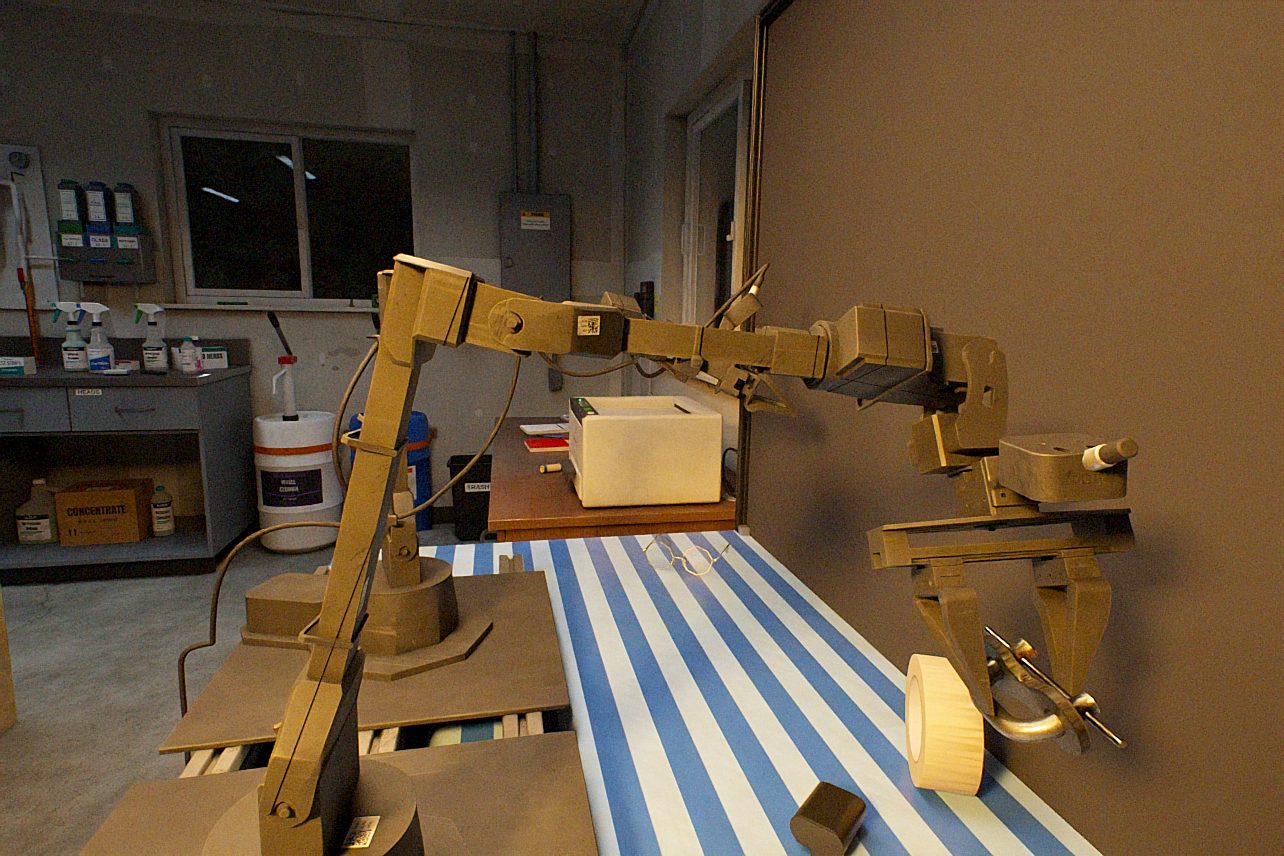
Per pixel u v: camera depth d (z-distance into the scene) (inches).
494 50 144.23
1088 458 13.71
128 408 119.01
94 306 121.83
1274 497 18.88
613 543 54.37
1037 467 14.10
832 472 42.69
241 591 120.32
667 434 67.47
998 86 28.49
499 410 156.23
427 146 144.71
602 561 50.54
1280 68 18.67
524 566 49.37
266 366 145.66
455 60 143.16
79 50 131.25
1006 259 28.12
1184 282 21.11
